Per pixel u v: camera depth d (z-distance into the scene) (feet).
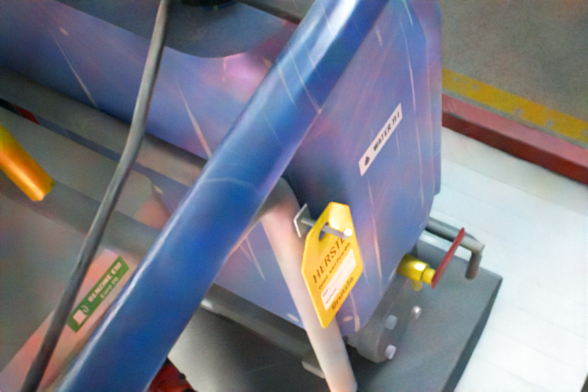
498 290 3.061
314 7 1.087
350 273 1.933
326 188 1.777
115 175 1.122
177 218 0.968
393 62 1.812
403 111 1.973
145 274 0.937
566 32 6.956
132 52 1.568
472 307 2.964
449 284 3.018
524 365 3.084
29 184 1.409
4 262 1.711
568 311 3.204
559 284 3.271
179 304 0.939
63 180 1.826
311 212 1.829
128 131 1.773
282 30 1.498
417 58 1.924
